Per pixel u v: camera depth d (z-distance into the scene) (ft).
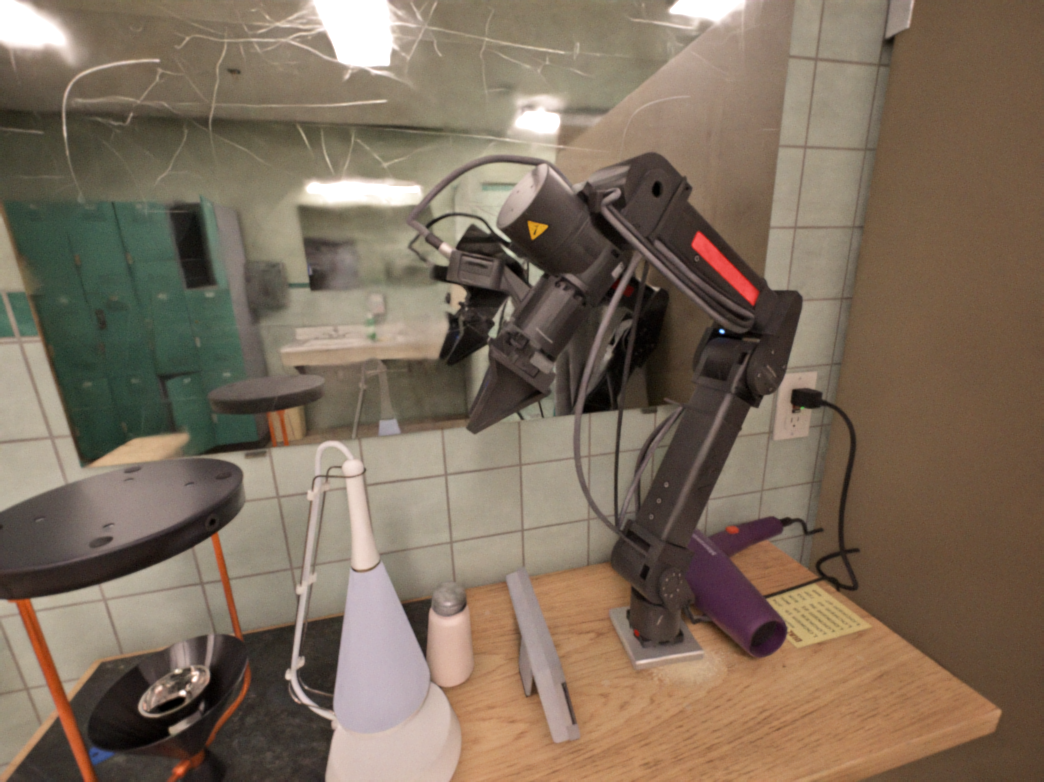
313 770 1.370
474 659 1.757
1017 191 1.600
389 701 1.228
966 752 1.920
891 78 1.969
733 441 1.659
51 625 1.749
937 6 1.782
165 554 0.974
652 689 1.606
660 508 1.655
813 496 2.581
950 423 1.868
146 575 1.789
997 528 1.745
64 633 1.768
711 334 1.792
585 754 1.396
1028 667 1.690
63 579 0.874
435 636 1.593
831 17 1.901
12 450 1.573
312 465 1.840
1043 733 1.665
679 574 1.596
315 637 1.883
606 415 2.117
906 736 1.419
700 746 1.409
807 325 2.270
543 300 1.224
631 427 2.167
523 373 1.133
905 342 2.010
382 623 1.223
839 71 1.970
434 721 1.404
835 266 2.222
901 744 1.397
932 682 1.598
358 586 1.204
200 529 1.036
